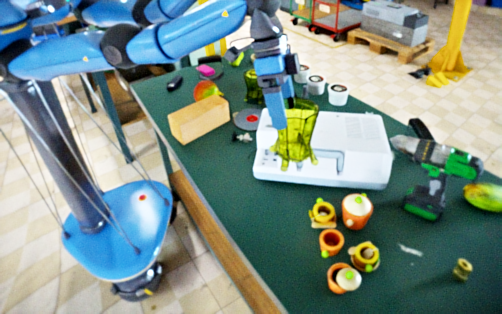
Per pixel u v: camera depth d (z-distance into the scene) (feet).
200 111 3.630
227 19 1.768
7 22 2.184
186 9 2.707
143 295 4.093
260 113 3.994
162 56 1.981
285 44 1.810
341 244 2.273
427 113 8.093
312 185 2.962
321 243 2.300
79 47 2.086
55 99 3.656
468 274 2.035
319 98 4.269
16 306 4.590
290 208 2.749
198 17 1.826
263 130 3.018
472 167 2.083
